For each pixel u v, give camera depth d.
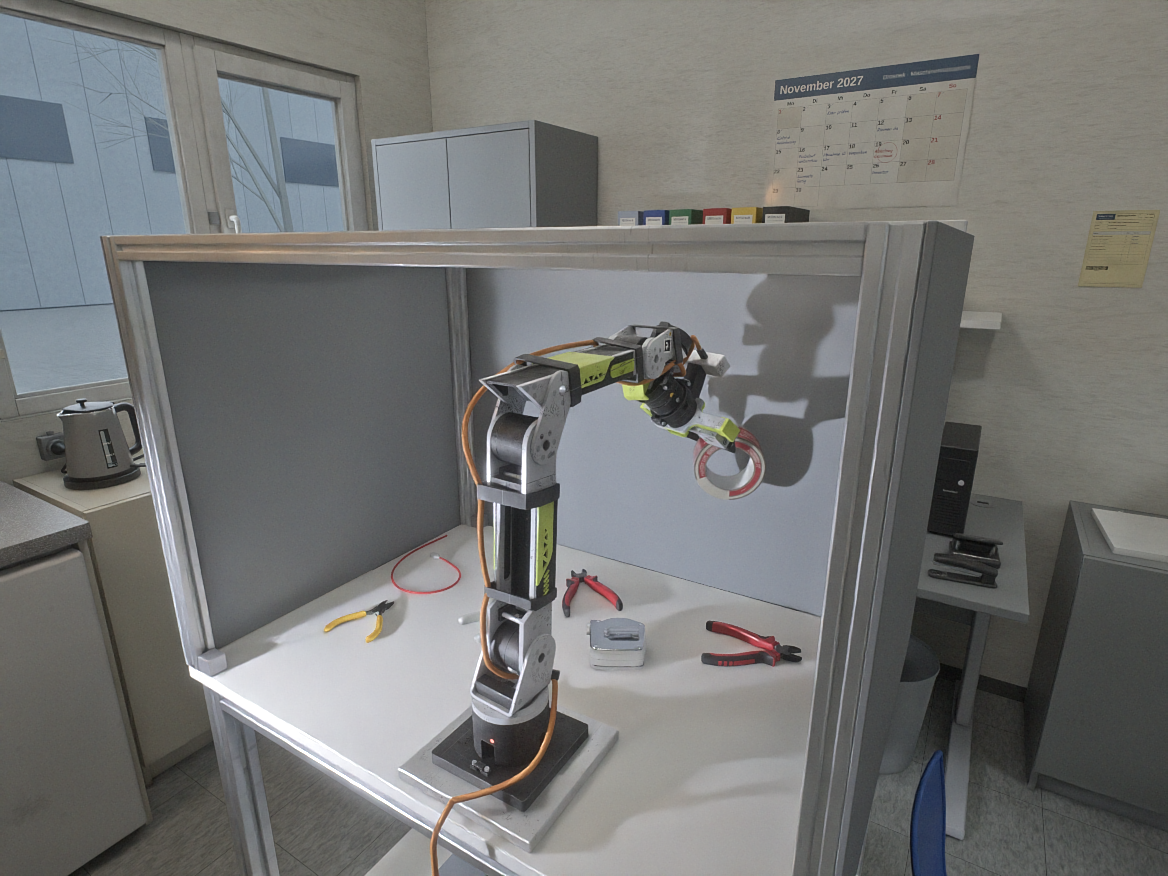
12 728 1.454
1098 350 1.923
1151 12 1.697
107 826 1.659
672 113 2.420
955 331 0.799
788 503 1.113
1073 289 1.920
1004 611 1.493
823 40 2.106
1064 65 1.812
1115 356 1.906
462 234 0.522
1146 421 1.904
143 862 1.680
